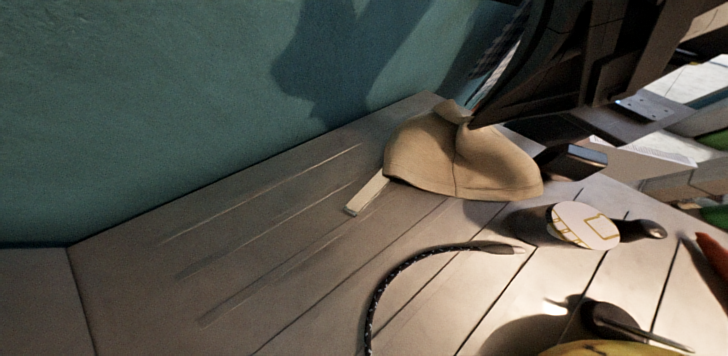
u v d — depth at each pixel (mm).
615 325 141
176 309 150
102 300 151
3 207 132
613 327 146
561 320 158
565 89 124
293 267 170
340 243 184
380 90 290
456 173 233
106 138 135
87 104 116
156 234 181
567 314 160
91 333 139
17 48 87
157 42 112
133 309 148
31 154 119
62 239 179
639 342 142
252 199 206
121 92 120
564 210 162
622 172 918
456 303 161
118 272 162
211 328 144
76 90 108
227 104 167
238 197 205
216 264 169
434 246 187
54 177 136
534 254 186
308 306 155
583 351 127
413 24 220
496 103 147
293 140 264
